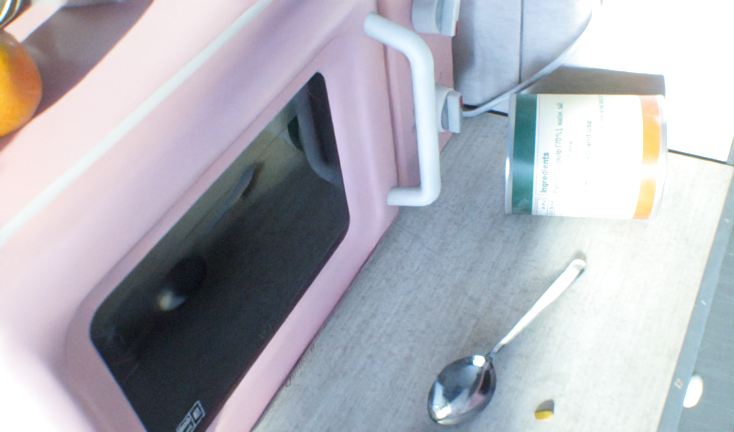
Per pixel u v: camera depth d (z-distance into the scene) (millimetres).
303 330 550
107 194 342
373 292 614
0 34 366
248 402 507
